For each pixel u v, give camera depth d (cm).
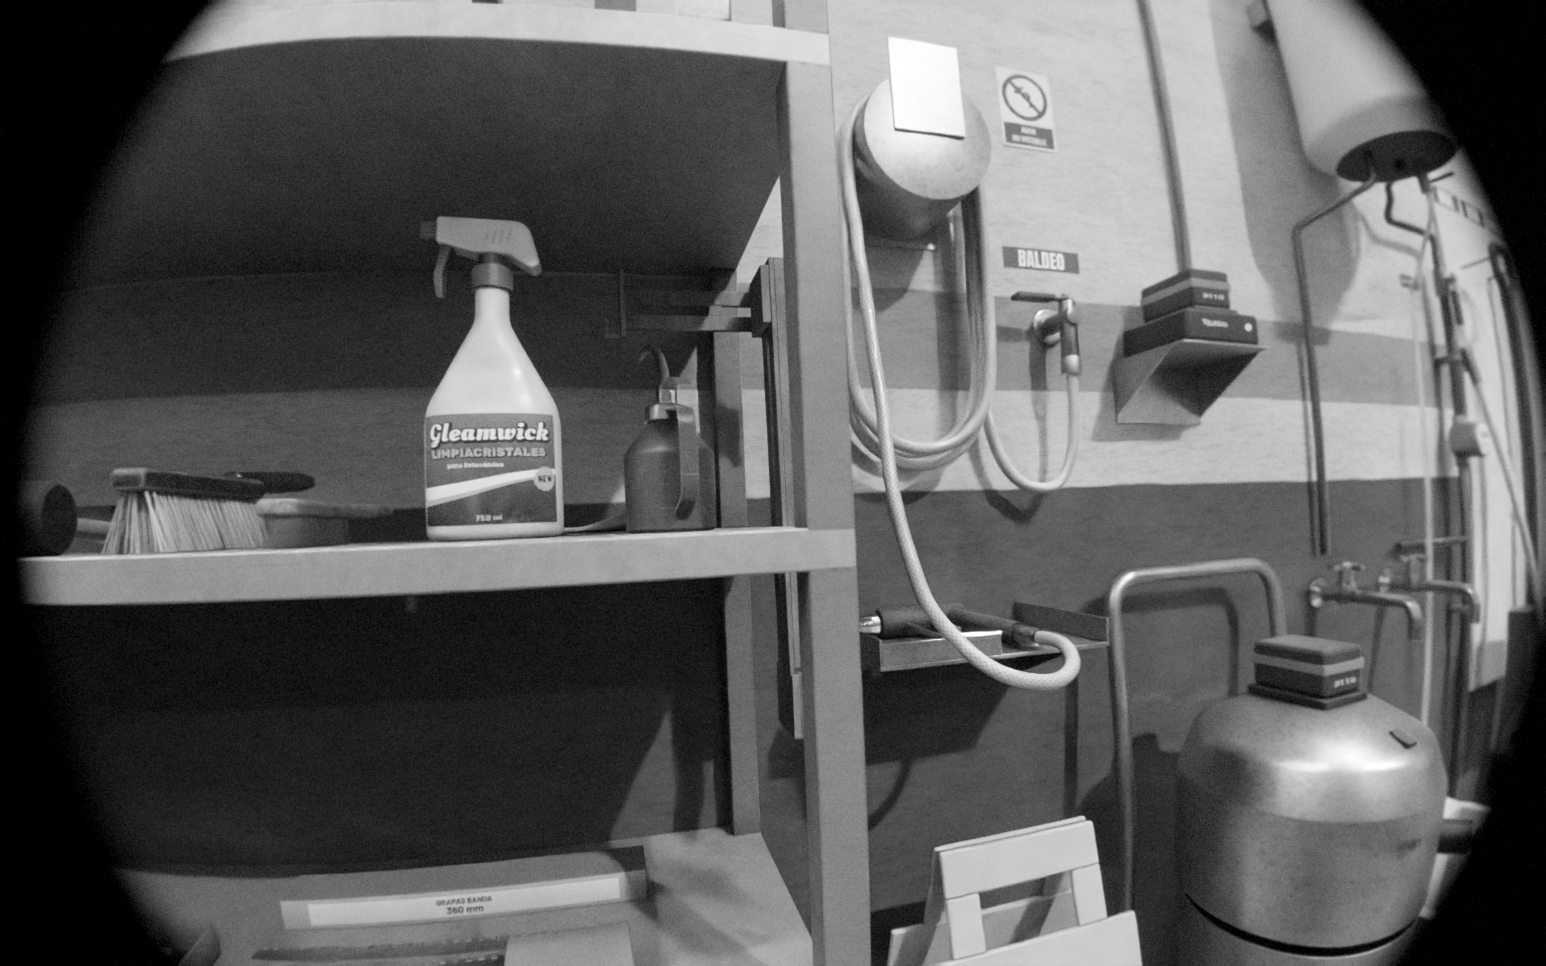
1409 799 63.3
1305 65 102.1
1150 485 105.3
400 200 61.6
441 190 60.6
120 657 69.9
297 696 75.3
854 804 45.3
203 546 44.4
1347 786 65.8
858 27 95.7
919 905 93.6
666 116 51.9
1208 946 76.8
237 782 73.0
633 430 86.1
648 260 81.7
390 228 67.4
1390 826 62.8
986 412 89.1
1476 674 127.3
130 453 71.1
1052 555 100.4
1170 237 108.3
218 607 73.4
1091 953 69.9
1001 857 71.2
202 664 72.6
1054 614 89.2
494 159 56.2
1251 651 109.9
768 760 89.0
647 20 43.5
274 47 37.8
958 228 98.4
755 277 69.1
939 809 94.7
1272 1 107.1
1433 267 128.8
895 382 95.1
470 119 49.9
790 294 47.1
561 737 82.8
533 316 83.5
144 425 71.6
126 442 71.0
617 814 84.1
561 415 84.0
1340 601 108.1
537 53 43.0
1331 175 120.4
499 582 40.3
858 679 45.6
